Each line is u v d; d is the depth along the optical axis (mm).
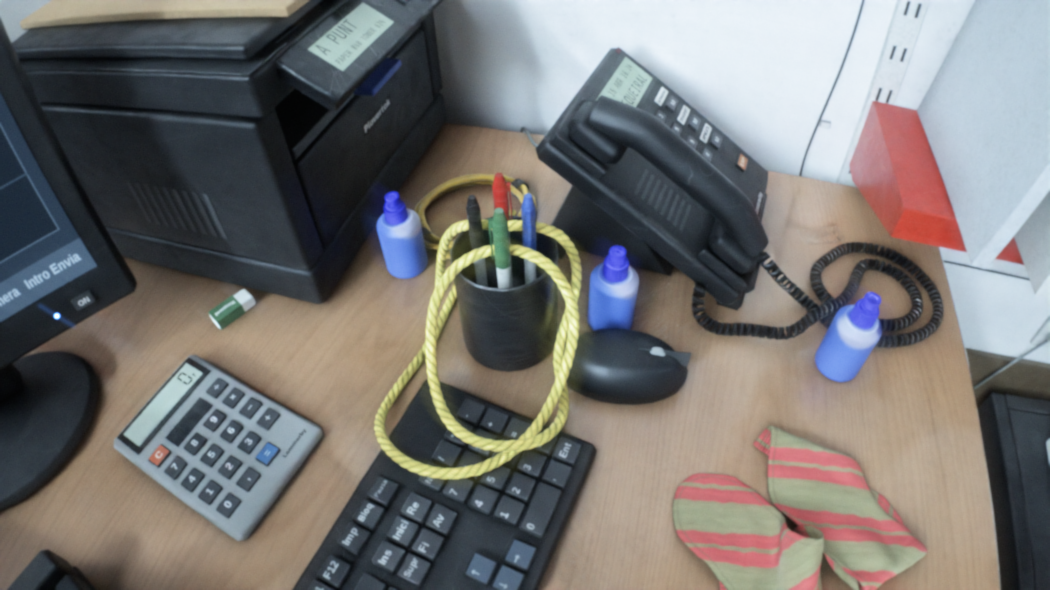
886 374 474
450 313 535
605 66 559
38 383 461
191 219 496
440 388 456
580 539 394
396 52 582
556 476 406
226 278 549
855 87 602
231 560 382
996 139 413
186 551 384
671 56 644
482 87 740
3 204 341
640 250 545
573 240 572
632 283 476
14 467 403
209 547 387
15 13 480
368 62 428
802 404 460
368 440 450
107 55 391
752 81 636
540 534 379
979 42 460
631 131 455
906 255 571
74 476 420
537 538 382
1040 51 363
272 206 452
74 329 528
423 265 566
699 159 461
